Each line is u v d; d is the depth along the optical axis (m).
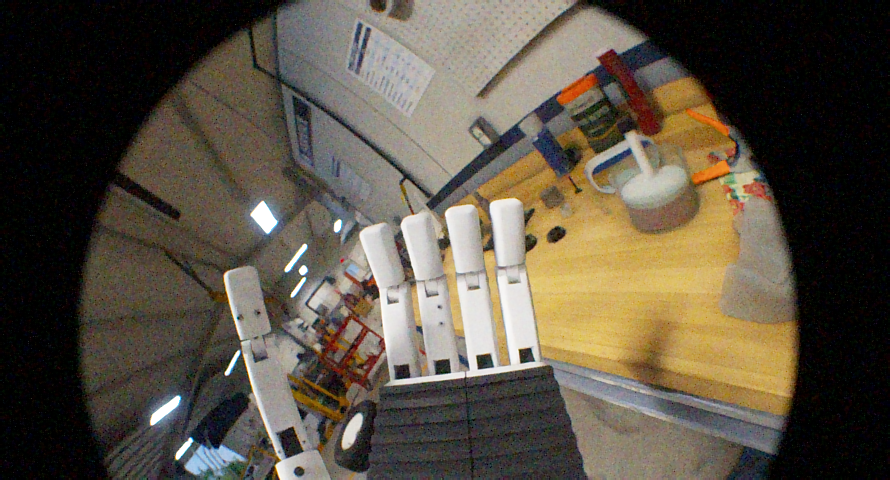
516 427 0.073
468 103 0.648
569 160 0.530
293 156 1.647
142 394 3.135
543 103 0.514
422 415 0.083
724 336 0.122
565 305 0.311
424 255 0.101
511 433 0.072
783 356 0.067
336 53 0.583
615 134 0.360
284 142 3.684
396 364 0.111
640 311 0.211
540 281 0.388
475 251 0.099
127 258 1.767
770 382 0.072
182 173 1.966
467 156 0.897
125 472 2.078
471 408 0.083
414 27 0.403
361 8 0.349
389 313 0.113
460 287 0.109
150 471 3.397
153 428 3.298
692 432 0.548
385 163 1.224
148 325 2.909
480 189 1.011
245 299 0.076
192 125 1.530
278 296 11.567
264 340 0.088
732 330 0.117
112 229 1.263
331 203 4.953
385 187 1.468
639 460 0.662
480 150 0.831
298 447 0.081
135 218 1.608
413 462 0.072
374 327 5.922
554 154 0.521
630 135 0.182
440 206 1.353
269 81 1.983
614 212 0.323
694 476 0.460
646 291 0.215
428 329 0.110
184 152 1.731
